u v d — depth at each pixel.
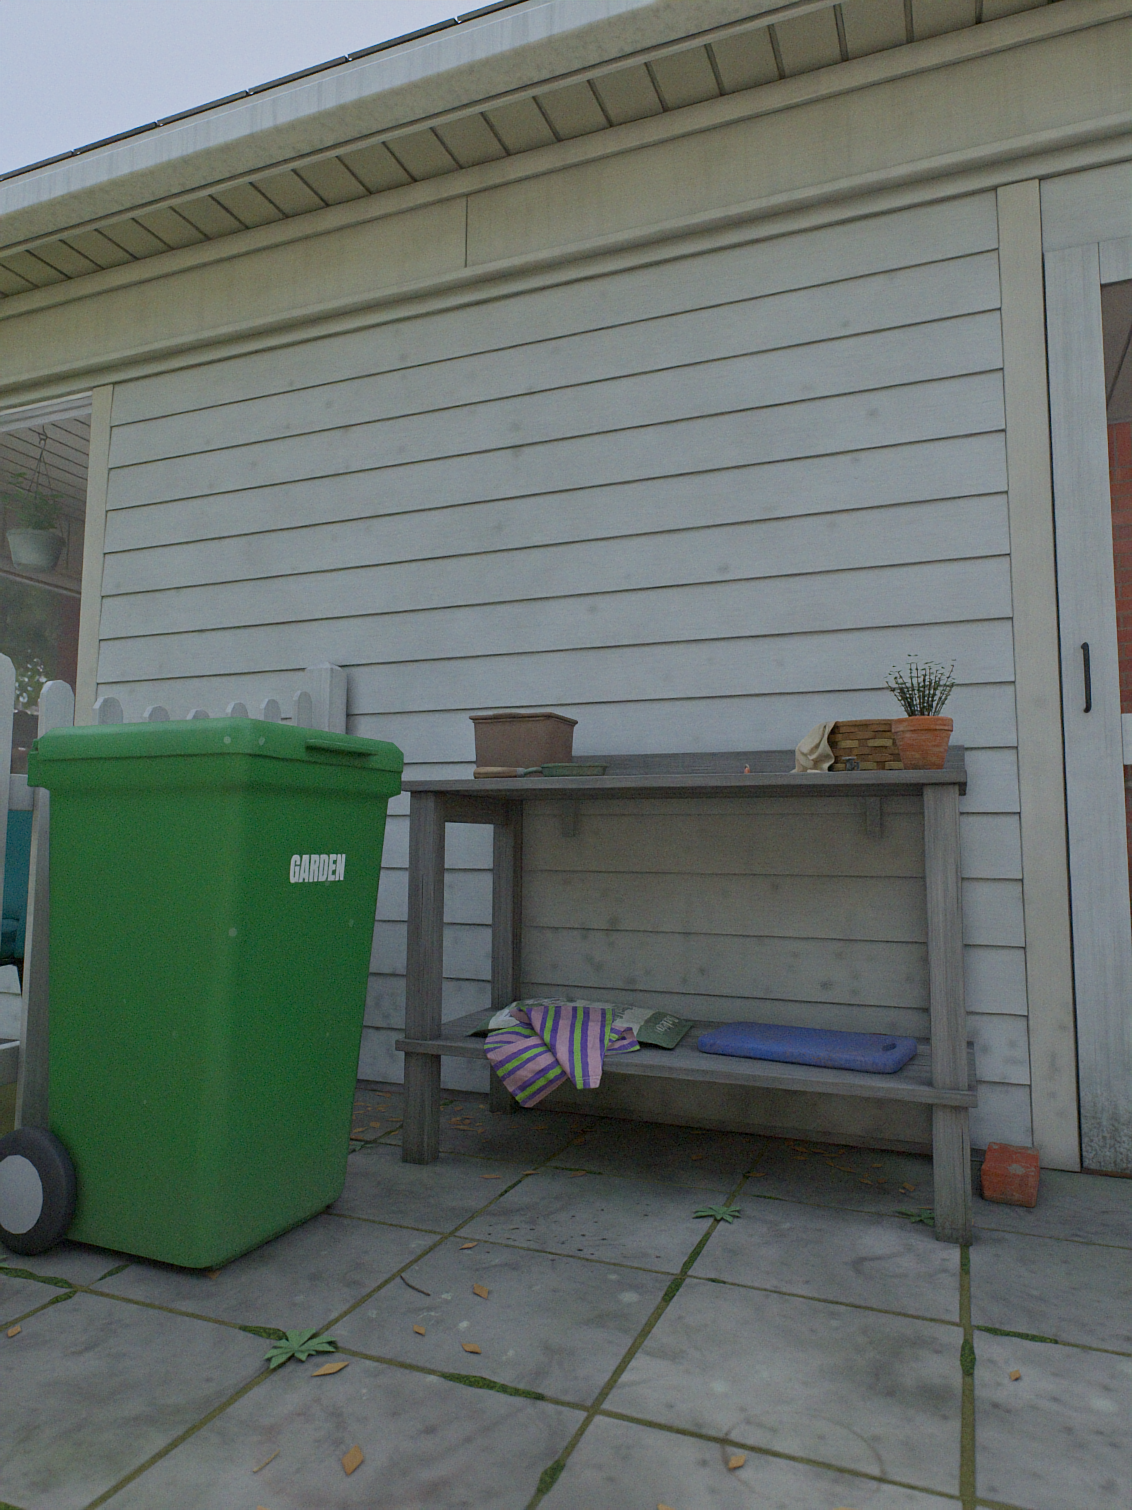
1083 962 2.086
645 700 2.524
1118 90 2.190
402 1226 1.747
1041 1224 1.771
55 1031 1.657
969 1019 2.172
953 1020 1.715
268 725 1.575
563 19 2.294
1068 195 2.256
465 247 2.805
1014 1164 1.919
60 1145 1.617
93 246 3.188
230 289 3.122
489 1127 2.349
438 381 2.848
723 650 2.458
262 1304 1.445
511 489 2.720
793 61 2.415
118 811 1.620
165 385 3.250
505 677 2.677
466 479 2.781
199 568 3.119
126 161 2.796
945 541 2.279
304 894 1.683
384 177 2.847
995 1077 2.136
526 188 2.745
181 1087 1.539
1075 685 2.141
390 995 2.720
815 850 2.326
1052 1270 1.579
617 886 2.504
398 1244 1.662
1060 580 2.171
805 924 2.317
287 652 2.958
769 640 2.417
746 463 2.474
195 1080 1.528
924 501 2.311
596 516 2.619
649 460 2.576
